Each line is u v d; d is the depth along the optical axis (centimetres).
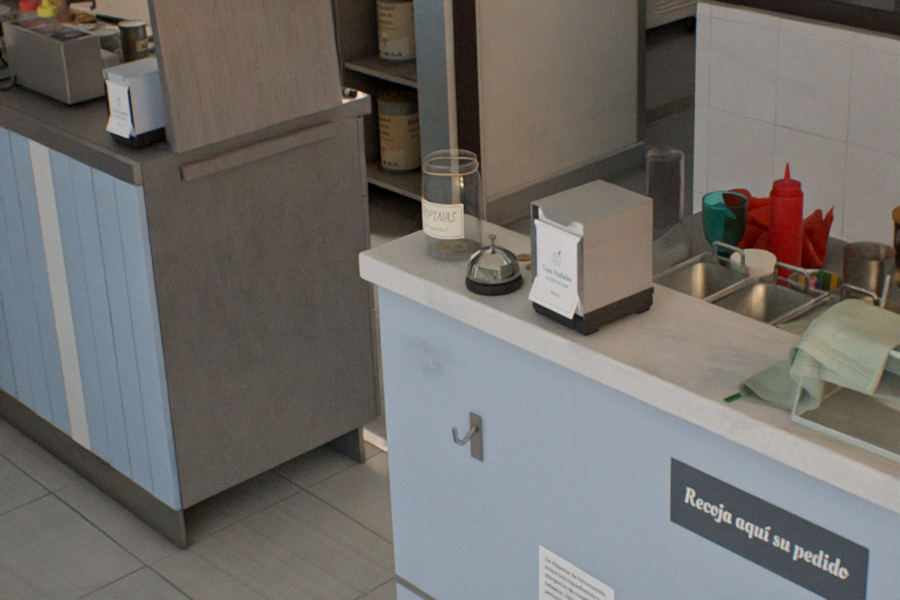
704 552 196.3
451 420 229.5
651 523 202.3
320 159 357.1
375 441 401.1
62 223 356.5
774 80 400.7
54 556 357.5
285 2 338.2
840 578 180.1
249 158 340.2
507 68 522.0
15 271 384.2
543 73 534.8
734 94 412.0
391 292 231.9
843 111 387.3
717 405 183.4
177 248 335.5
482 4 506.6
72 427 384.6
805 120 396.9
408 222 543.5
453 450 231.2
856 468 169.8
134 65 334.6
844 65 383.3
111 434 368.2
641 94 573.2
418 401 234.5
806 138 398.2
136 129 330.1
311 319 367.3
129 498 372.2
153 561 354.3
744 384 185.9
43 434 401.4
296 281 361.2
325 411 377.9
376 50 554.8
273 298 357.6
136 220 328.5
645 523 203.2
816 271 235.3
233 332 352.0
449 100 502.9
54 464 396.5
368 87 556.5
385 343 236.8
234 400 357.1
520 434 218.0
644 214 202.2
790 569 185.7
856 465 169.9
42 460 398.6
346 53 545.6
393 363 236.7
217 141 331.8
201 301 343.5
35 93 373.9
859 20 381.1
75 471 392.3
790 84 397.2
